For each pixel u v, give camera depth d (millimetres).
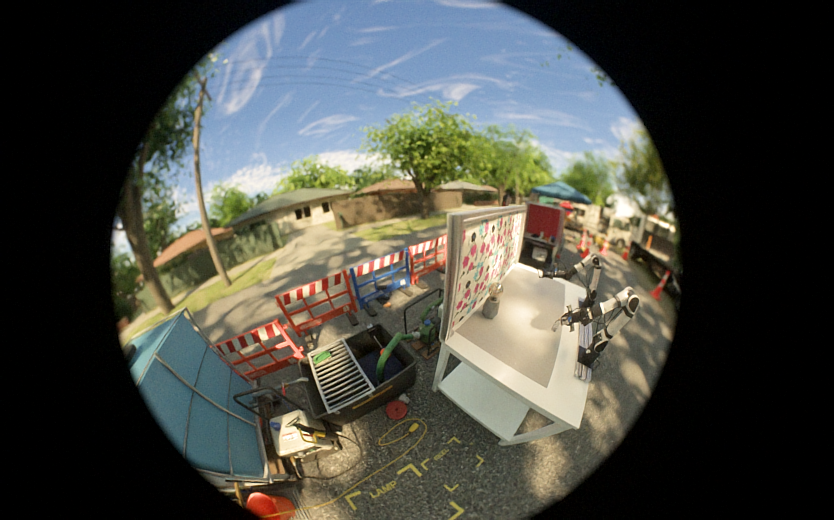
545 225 2639
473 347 683
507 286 1094
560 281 984
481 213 554
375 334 1479
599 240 3475
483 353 636
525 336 645
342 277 1939
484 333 747
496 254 922
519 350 583
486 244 760
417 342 1691
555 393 300
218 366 486
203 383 273
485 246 759
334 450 603
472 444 599
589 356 296
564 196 3680
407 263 2539
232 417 315
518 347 601
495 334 721
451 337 771
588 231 4954
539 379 401
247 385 686
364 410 924
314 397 859
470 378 1017
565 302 750
